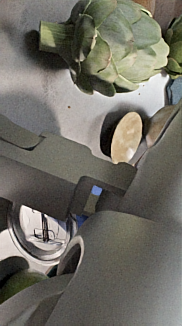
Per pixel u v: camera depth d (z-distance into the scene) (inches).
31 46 7.24
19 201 3.31
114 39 6.06
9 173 2.91
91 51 6.21
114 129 11.94
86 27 6.03
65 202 2.97
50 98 8.61
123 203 2.41
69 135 10.23
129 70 6.96
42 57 7.70
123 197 2.60
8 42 6.62
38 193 3.02
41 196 3.04
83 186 2.96
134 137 14.49
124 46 6.17
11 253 9.93
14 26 6.60
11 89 7.22
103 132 12.38
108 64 6.30
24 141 3.01
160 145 2.69
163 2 12.57
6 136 3.00
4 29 6.41
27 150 2.89
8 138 2.97
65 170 2.77
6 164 2.80
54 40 6.72
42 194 3.00
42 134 3.41
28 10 6.76
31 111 8.12
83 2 6.16
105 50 6.08
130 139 14.47
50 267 13.04
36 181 2.85
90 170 2.90
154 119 14.57
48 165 2.77
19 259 10.51
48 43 6.76
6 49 6.65
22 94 7.59
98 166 3.00
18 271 10.76
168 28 13.06
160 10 12.61
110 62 6.35
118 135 13.38
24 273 9.72
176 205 2.03
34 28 7.11
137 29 6.36
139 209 2.12
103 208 3.17
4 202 8.61
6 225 9.11
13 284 9.17
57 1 7.41
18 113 7.73
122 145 14.25
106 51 6.09
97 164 3.03
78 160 2.99
